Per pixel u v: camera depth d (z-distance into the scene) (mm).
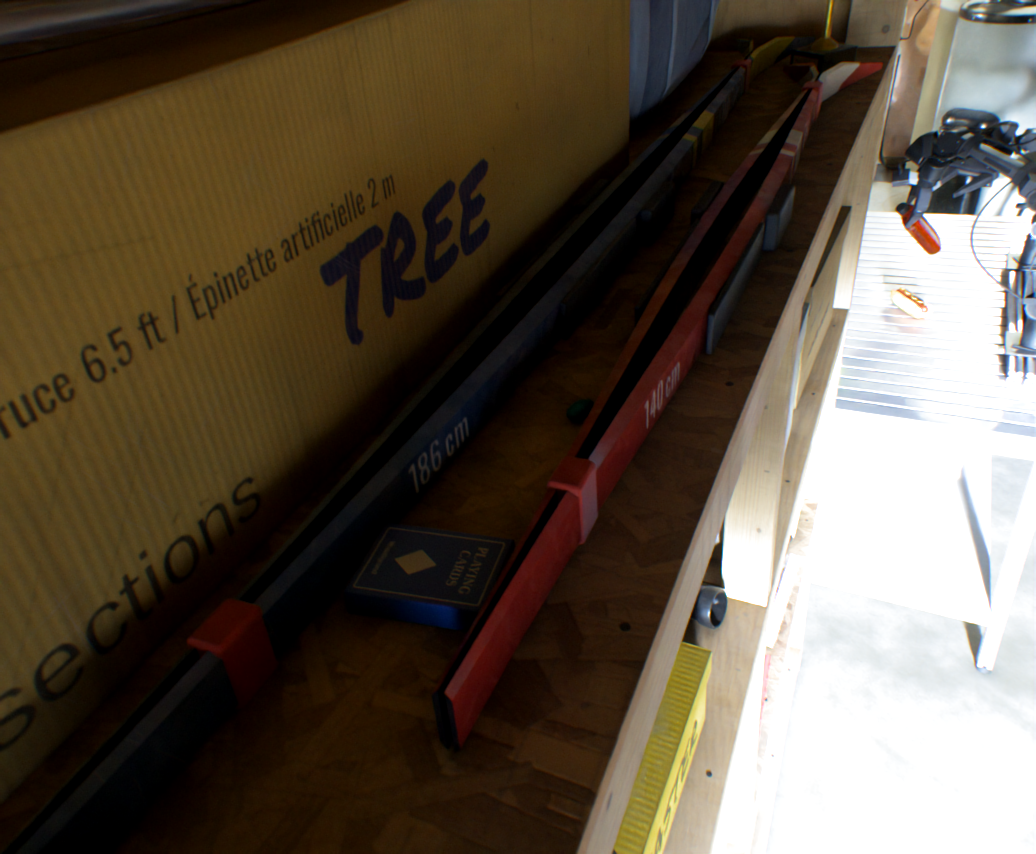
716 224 938
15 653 446
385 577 540
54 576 457
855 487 2797
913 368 2448
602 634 513
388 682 496
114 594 494
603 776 438
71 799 405
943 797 2293
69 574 465
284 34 571
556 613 529
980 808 2268
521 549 513
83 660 484
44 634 458
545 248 905
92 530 472
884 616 2783
